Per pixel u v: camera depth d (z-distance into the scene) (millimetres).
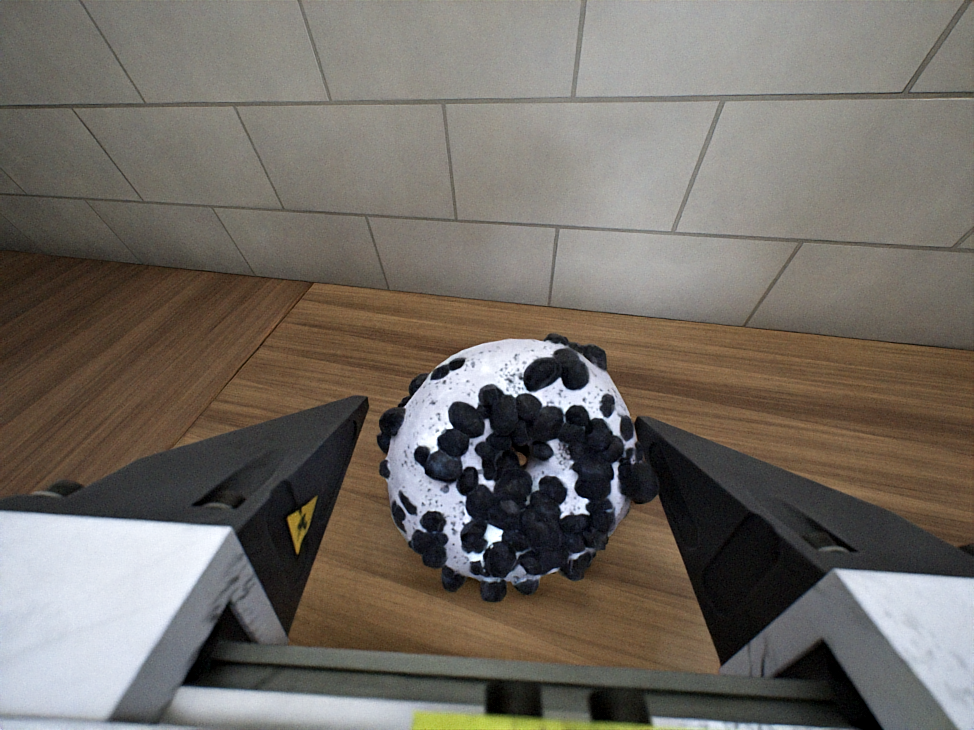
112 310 344
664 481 100
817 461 203
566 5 168
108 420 255
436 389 105
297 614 170
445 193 252
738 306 264
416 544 99
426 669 52
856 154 184
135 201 328
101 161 303
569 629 160
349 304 326
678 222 229
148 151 284
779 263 234
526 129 211
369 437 232
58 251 416
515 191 239
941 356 246
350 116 228
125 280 378
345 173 258
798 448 209
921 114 168
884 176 188
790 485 79
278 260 341
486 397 98
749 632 67
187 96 244
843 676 52
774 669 61
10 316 348
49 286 380
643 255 251
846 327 256
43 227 389
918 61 156
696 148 198
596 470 96
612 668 53
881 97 167
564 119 202
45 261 417
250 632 59
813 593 55
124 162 298
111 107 263
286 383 268
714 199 215
